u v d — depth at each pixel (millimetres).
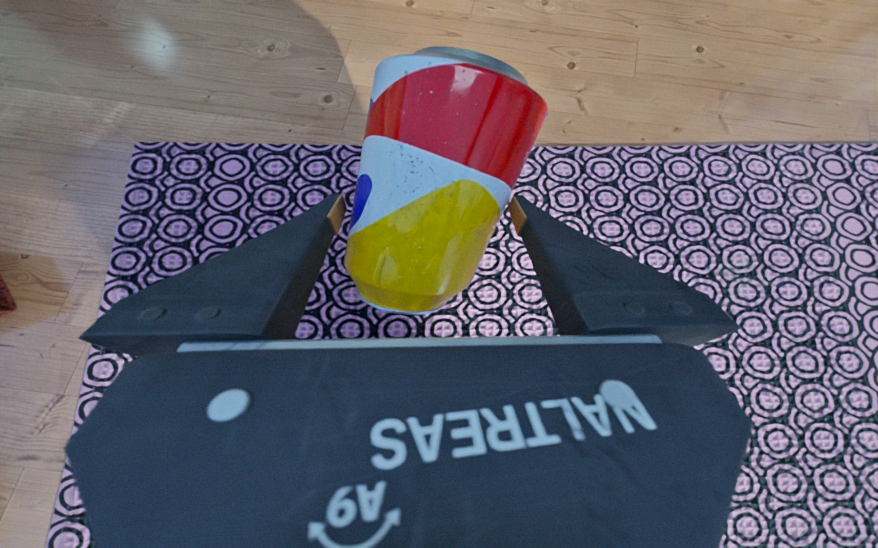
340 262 192
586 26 239
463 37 234
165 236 192
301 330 183
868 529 170
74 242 192
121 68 219
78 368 177
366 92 221
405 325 185
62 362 178
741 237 204
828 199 212
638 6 245
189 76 219
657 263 198
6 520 161
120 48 222
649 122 223
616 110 225
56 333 181
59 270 188
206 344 61
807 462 176
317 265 91
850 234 207
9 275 187
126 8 229
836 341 191
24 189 198
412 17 236
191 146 205
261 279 72
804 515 171
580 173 210
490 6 240
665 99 228
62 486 162
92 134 208
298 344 62
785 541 168
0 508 162
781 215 208
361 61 226
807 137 225
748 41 241
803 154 218
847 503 173
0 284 185
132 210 194
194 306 64
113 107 212
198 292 67
